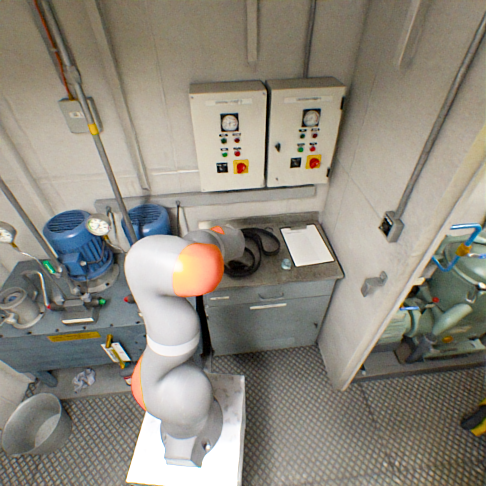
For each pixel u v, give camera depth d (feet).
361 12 3.526
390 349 6.171
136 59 3.615
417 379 6.090
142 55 3.592
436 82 2.540
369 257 4.011
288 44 3.677
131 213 4.743
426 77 2.652
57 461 5.186
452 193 2.565
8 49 3.416
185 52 3.619
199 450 3.147
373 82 3.521
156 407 2.469
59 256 4.373
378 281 3.691
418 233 2.949
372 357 6.136
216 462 3.236
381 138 3.461
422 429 5.425
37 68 3.571
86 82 3.730
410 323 5.676
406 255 3.177
